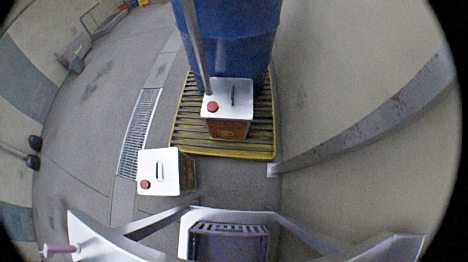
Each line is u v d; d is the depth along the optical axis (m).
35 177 0.928
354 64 0.281
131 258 0.102
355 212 0.222
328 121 0.443
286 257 0.502
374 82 0.211
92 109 1.304
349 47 0.287
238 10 0.410
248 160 0.981
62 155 1.081
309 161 0.428
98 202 0.874
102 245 0.105
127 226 0.229
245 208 0.848
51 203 0.794
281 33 0.994
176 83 1.310
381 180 0.169
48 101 1.439
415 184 0.068
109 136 1.135
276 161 0.961
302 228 0.328
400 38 0.090
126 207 0.870
